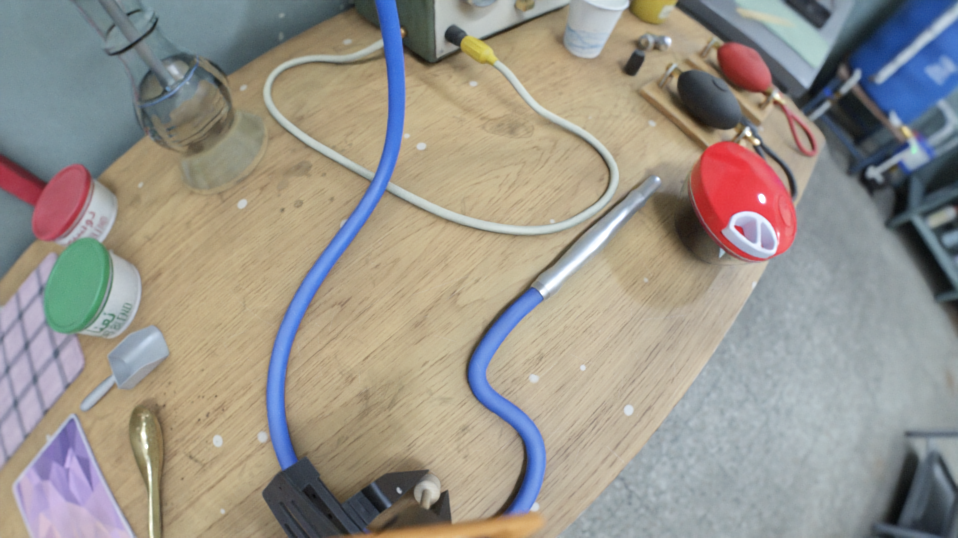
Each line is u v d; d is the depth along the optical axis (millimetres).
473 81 410
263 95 394
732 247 277
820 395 1084
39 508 209
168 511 238
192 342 292
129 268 294
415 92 400
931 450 872
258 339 298
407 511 121
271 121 379
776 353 1136
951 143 1065
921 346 1180
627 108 413
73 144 303
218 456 261
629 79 434
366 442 277
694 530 925
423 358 303
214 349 292
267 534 243
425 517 118
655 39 454
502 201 355
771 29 555
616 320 322
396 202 349
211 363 288
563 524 261
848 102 1566
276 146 367
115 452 248
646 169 382
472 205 352
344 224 322
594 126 397
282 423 266
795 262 1278
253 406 279
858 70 1173
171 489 245
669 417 1051
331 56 405
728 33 564
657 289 334
